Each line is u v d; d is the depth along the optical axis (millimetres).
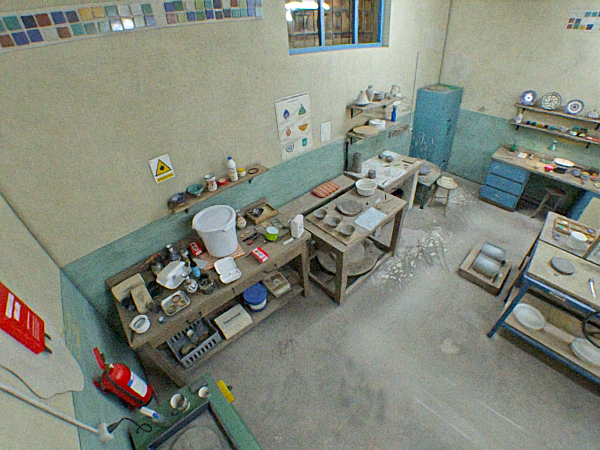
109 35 1289
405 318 2497
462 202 3998
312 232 2467
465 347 2177
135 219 1867
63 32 1142
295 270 3134
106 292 1913
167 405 1287
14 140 1194
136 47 1406
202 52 1678
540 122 3300
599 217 2787
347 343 2350
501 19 3086
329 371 2151
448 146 4439
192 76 1711
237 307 2436
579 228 2149
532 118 3357
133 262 1983
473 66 3646
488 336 2216
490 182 3739
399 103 3592
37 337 884
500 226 3463
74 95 1303
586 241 2000
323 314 2626
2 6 955
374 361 2185
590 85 2700
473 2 3226
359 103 2787
